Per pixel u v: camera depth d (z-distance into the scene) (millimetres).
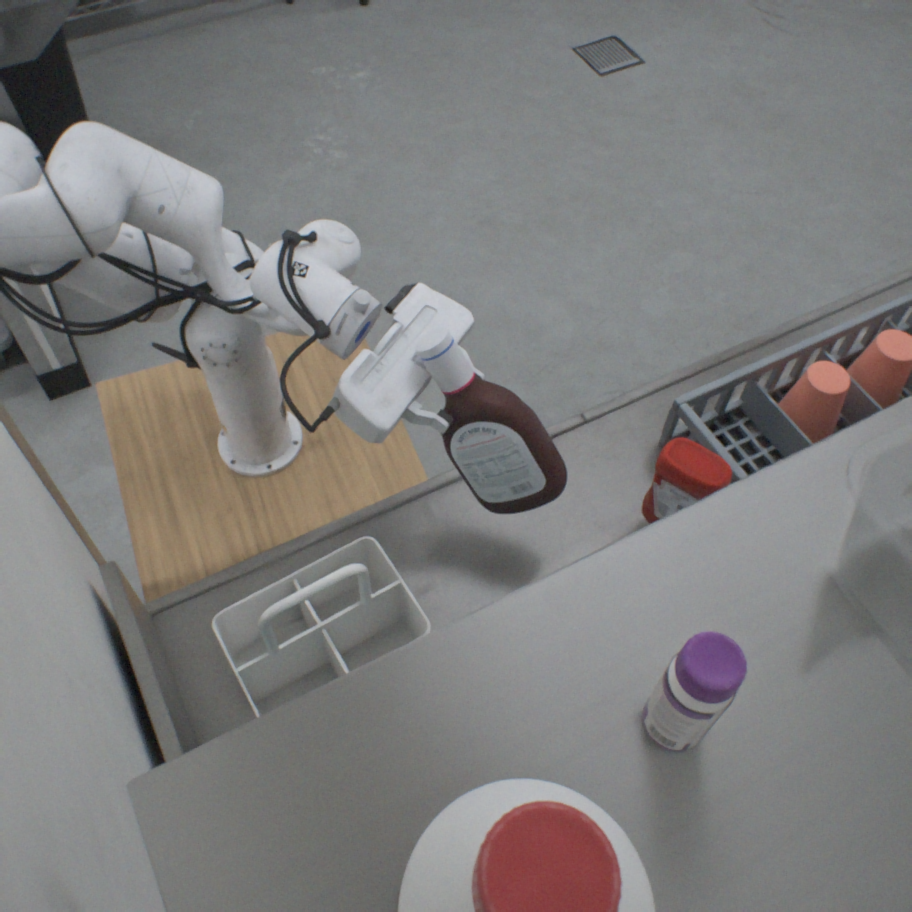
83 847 513
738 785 435
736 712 455
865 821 427
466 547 1136
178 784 430
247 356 1124
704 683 375
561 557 1130
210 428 1375
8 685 504
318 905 402
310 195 2854
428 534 1145
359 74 3220
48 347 2252
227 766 435
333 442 1365
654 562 502
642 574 497
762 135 3069
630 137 3049
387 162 2952
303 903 403
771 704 458
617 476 1200
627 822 425
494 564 1123
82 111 2839
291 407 921
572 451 1221
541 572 1118
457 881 237
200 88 3156
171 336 2515
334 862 412
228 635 1006
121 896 549
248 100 3123
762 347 1332
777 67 3294
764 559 504
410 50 3309
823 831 424
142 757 823
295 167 2929
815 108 3160
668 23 3442
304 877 409
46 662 614
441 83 3199
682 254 2737
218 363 1126
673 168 2963
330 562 1014
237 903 402
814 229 2811
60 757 547
